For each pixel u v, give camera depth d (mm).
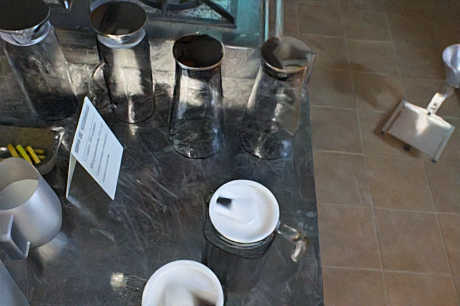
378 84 2426
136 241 814
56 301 739
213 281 576
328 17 2754
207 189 894
